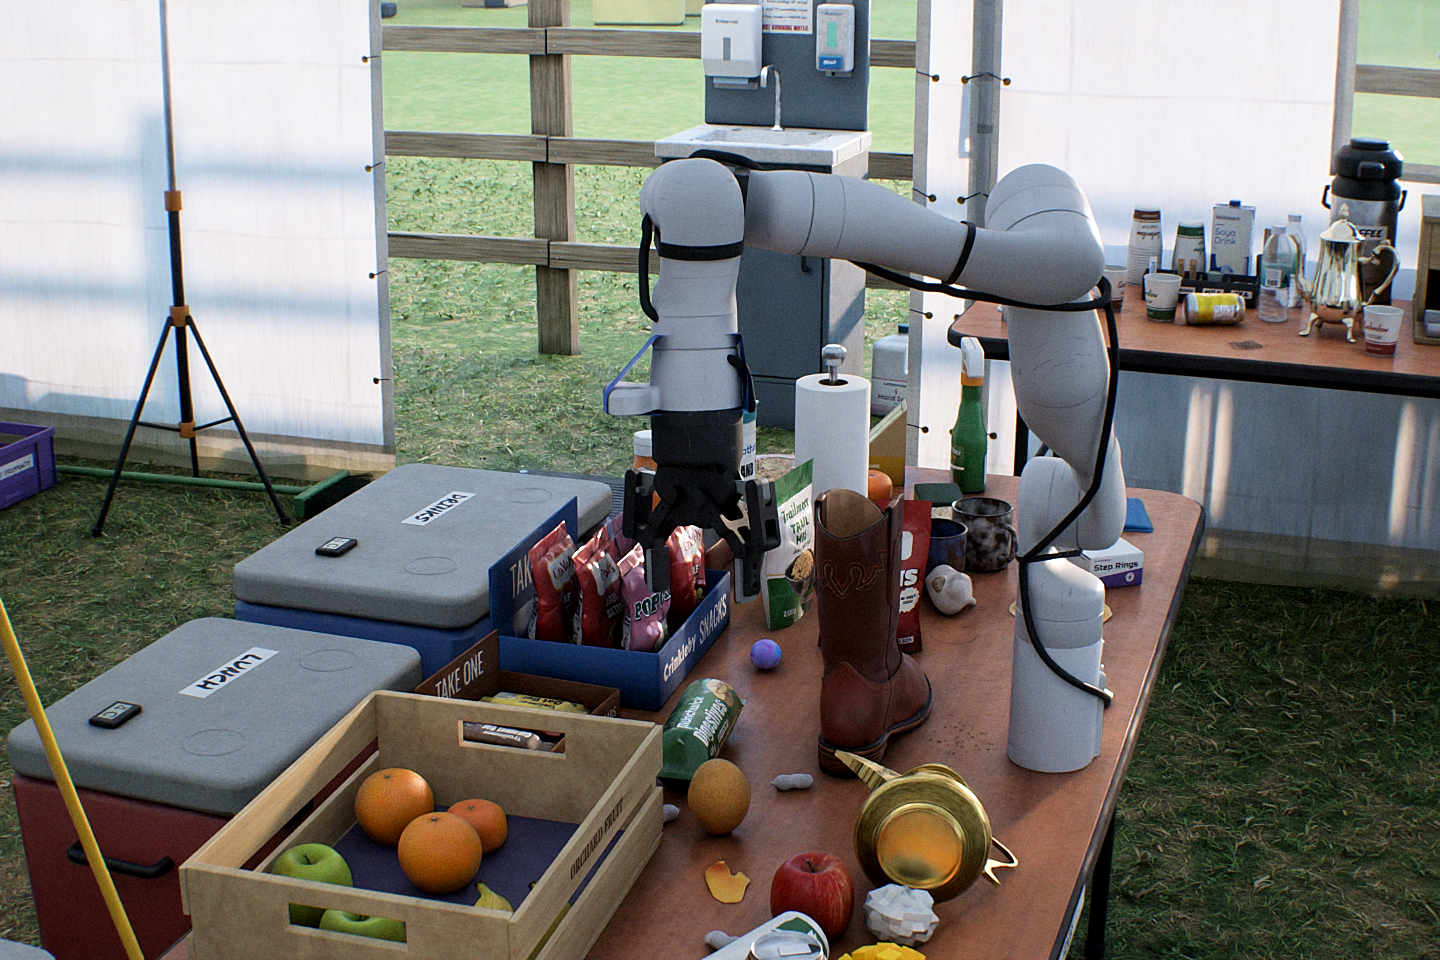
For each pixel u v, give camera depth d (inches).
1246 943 126.53
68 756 91.49
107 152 218.20
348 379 216.75
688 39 256.94
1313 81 177.32
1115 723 88.74
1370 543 187.78
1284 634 176.85
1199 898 132.36
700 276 64.02
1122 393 191.21
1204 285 172.41
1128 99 183.11
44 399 230.29
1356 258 159.30
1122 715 89.57
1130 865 137.00
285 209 213.29
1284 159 180.16
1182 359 155.48
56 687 165.01
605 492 126.45
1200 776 150.45
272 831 71.20
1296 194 180.76
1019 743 84.31
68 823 92.66
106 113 216.85
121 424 227.70
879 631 82.59
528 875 74.34
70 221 222.27
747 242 66.38
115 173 218.62
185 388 204.37
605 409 65.00
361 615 109.93
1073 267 67.01
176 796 89.85
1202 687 166.87
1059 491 80.56
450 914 62.81
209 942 65.75
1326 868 136.04
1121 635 98.87
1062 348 72.64
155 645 104.13
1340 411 185.14
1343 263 159.19
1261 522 190.55
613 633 92.32
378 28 203.90
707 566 105.42
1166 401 190.11
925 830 71.87
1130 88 182.77
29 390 230.63
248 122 211.62
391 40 269.57
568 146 266.19
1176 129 182.52
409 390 258.44
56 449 231.00
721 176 63.35
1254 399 187.41
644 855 75.78
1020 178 68.08
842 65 238.74
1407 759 152.79
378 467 218.63
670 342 64.64
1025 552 81.49
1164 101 182.13
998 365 194.21
